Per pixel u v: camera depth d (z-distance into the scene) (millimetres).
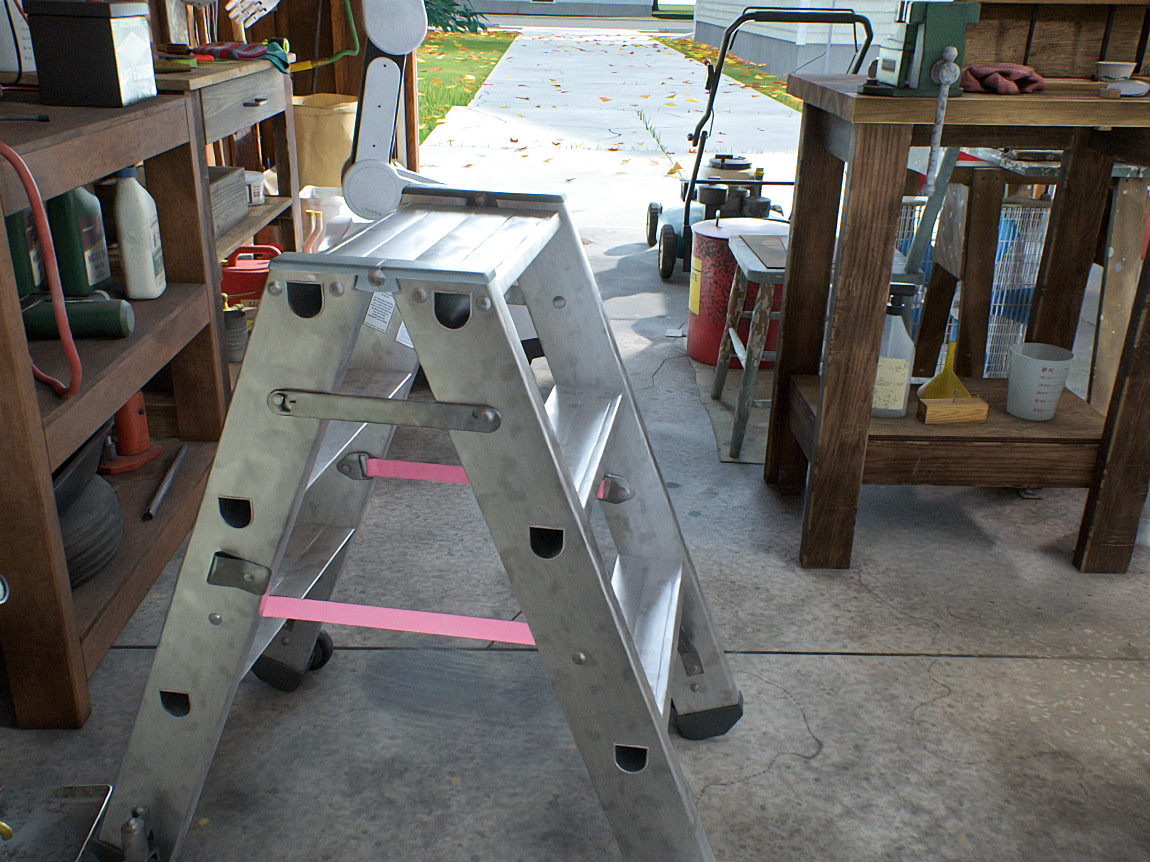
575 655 1055
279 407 1000
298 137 3666
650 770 1095
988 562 2061
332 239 3034
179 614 1114
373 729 1550
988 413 2073
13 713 1568
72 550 1604
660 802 1108
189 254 2026
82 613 1579
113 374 1619
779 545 2099
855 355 1855
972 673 1720
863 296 1815
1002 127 2075
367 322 1383
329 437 1192
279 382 994
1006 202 2690
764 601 1904
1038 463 1983
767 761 1508
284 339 977
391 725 1559
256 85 2518
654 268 4188
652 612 1318
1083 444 1972
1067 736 1582
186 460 2086
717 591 1931
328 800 1414
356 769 1471
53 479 1759
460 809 1404
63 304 1362
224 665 1130
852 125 1740
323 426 1017
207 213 2177
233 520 1070
